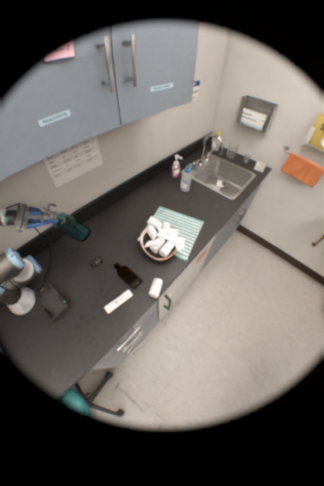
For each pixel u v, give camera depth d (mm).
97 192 1060
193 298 1687
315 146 1105
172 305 1485
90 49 367
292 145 1293
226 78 1318
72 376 595
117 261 916
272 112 1173
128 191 1227
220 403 1156
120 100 518
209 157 1571
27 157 411
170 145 1344
